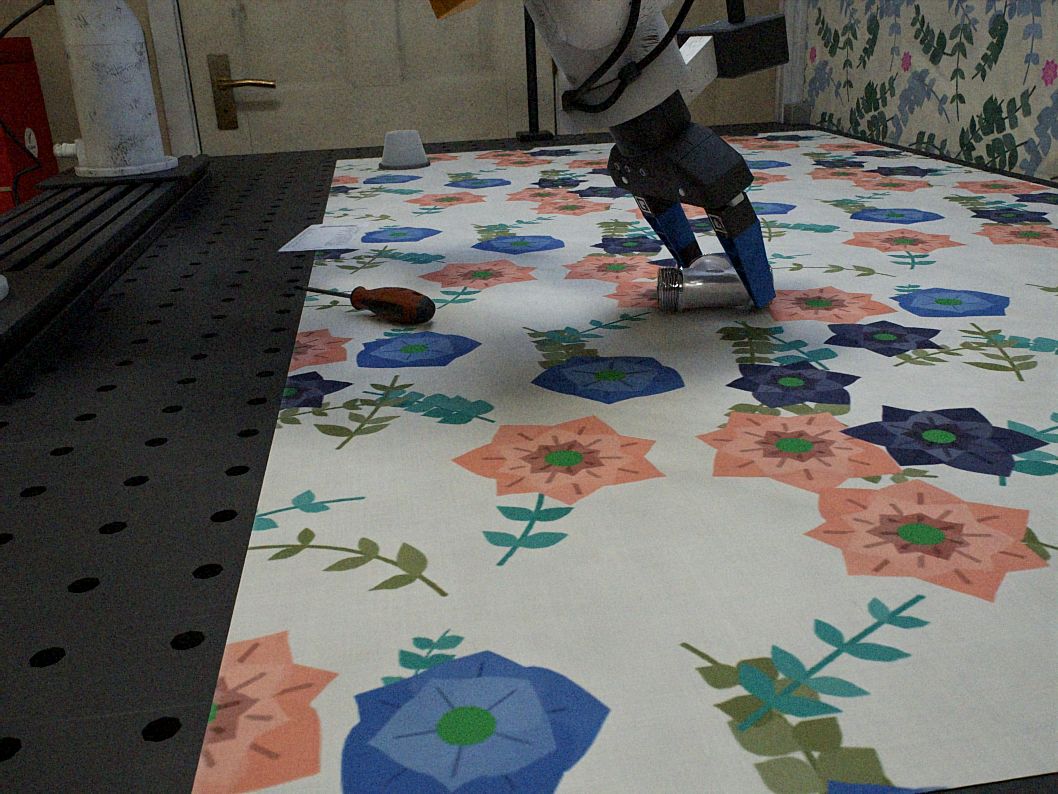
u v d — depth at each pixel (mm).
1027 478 464
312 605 389
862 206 1087
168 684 348
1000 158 1280
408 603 388
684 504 455
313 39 2067
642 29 615
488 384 614
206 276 916
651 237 987
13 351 668
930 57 1419
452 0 776
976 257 856
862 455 496
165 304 832
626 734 312
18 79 1840
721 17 2156
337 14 2063
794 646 351
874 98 1589
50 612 394
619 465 497
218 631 377
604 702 327
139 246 1011
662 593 387
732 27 647
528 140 1776
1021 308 713
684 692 330
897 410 547
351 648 362
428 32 2092
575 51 620
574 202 1185
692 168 638
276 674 349
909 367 610
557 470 494
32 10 1187
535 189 1285
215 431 564
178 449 542
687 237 762
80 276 811
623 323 721
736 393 582
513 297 800
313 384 628
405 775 300
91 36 1187
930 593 379
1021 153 1237
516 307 772
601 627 367
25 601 403
